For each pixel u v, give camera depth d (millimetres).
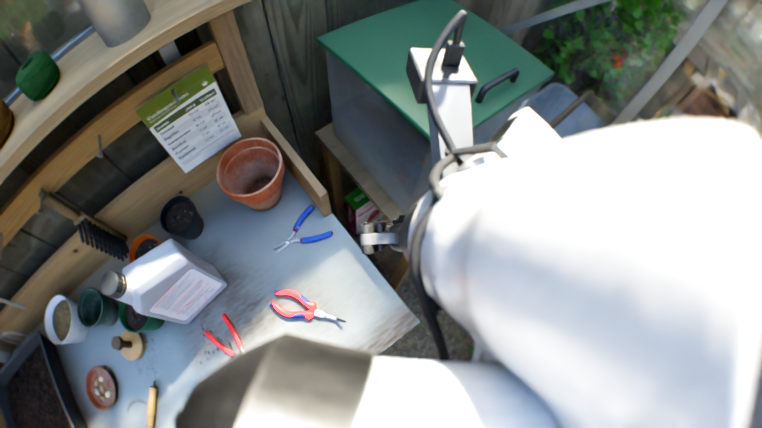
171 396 542
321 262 664
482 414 72
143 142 592
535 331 60
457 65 204
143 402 530
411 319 619
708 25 238
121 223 608
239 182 681
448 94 199
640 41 995
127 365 559
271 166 690
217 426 59
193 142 571
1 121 212
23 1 204
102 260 635
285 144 657
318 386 73
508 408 74
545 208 64
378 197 778
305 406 67
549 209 62
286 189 729
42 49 285
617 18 1006
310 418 64
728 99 1166
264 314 620
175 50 446
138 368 558
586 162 57
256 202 622
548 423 69
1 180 227
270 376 72
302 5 589
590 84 1528
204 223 695
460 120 202
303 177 640
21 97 264
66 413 435
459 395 79
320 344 97
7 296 503
